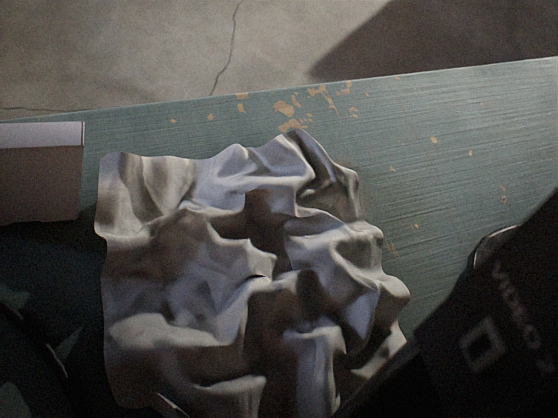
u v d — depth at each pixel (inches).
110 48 60.60
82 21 61.85
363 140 22.17
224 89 61.43
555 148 24.92
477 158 23.26
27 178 15.21
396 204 20.71
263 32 68.60
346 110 22.91
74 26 61.11
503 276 7.21
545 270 6.63
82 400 14.31
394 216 20.36
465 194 21.90
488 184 22.54
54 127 14.94
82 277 16.14
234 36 66.82
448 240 20.36
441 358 8.35
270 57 66.32
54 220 16.87
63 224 16.92
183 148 19.70
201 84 60.98
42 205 16.20
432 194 21.46
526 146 24.50
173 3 67.43
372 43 72.88
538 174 23.65
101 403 14.38
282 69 65.65
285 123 21.63
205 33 65.83
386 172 21.50
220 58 64.06
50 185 15.66
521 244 6.93
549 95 27.12
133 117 19.92
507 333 7.19
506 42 81.07
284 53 67.36
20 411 13.82
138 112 20.11
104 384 14.66
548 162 24.26
